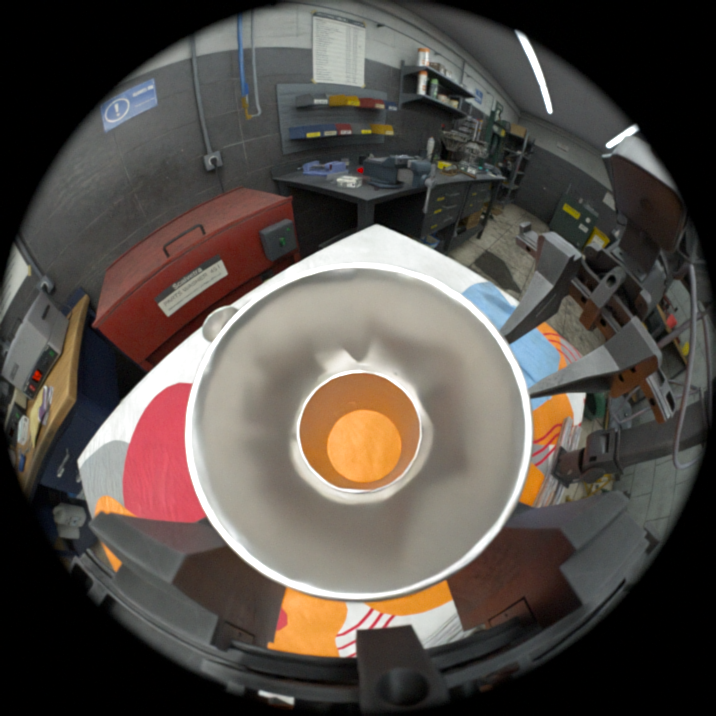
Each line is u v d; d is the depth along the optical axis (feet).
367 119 3.234
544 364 1.460
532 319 0.360
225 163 2.361
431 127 4.470
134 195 1.562
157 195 1.881
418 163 2.054
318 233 5.044
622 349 0.182
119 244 1.820
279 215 2.165
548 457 1.067
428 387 0.191
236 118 1.829
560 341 1.609
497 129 4.800
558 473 0.909
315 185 2.663
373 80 2.374
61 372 0.919
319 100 2.034
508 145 8.637
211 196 2.624
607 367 0.206
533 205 11.301
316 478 0.181
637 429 0.442
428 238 5.659
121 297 1.275
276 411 0.182
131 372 3.125
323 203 4.481
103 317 1.178
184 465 1.026
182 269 1.698
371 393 0.346
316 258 2.080
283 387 0.190
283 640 0.474
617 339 0.191
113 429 1.051
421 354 0.182
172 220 2.185
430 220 3.890
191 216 2.196
